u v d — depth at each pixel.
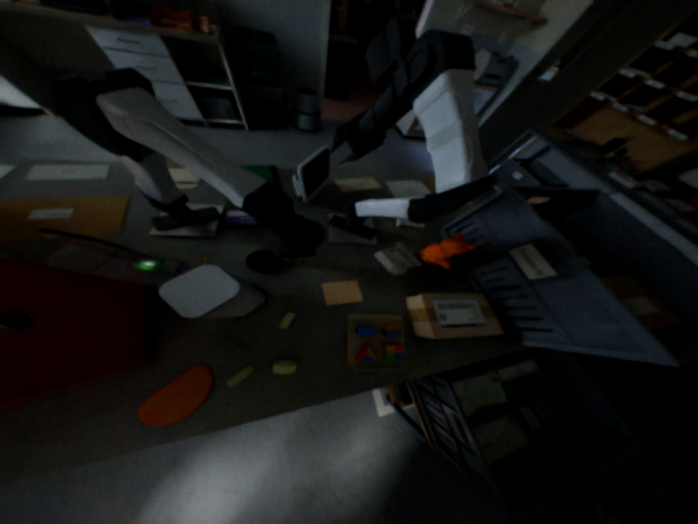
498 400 0.605
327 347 0.457
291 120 2.473
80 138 1.698
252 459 0.844
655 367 1.421
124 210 0.559
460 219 0.625
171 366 0.391
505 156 2.278
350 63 2.639
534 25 1.899
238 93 1.949
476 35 1.961
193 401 0.363
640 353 0.310
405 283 0.587
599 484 0.998
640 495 1.001
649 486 1.028
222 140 2.016
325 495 0.823
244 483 0.804
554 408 0.643
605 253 0.544
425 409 0.700
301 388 0.407
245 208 0.289
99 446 0.320
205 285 0.291
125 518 0.713
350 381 0.428
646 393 1.302
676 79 1.248
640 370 1.387
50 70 1.759
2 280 0.234
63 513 0.697
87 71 1.801
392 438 0.960
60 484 0.729
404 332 0.506
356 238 0.635
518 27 1.948
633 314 0.316
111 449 0.321
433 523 0.831
